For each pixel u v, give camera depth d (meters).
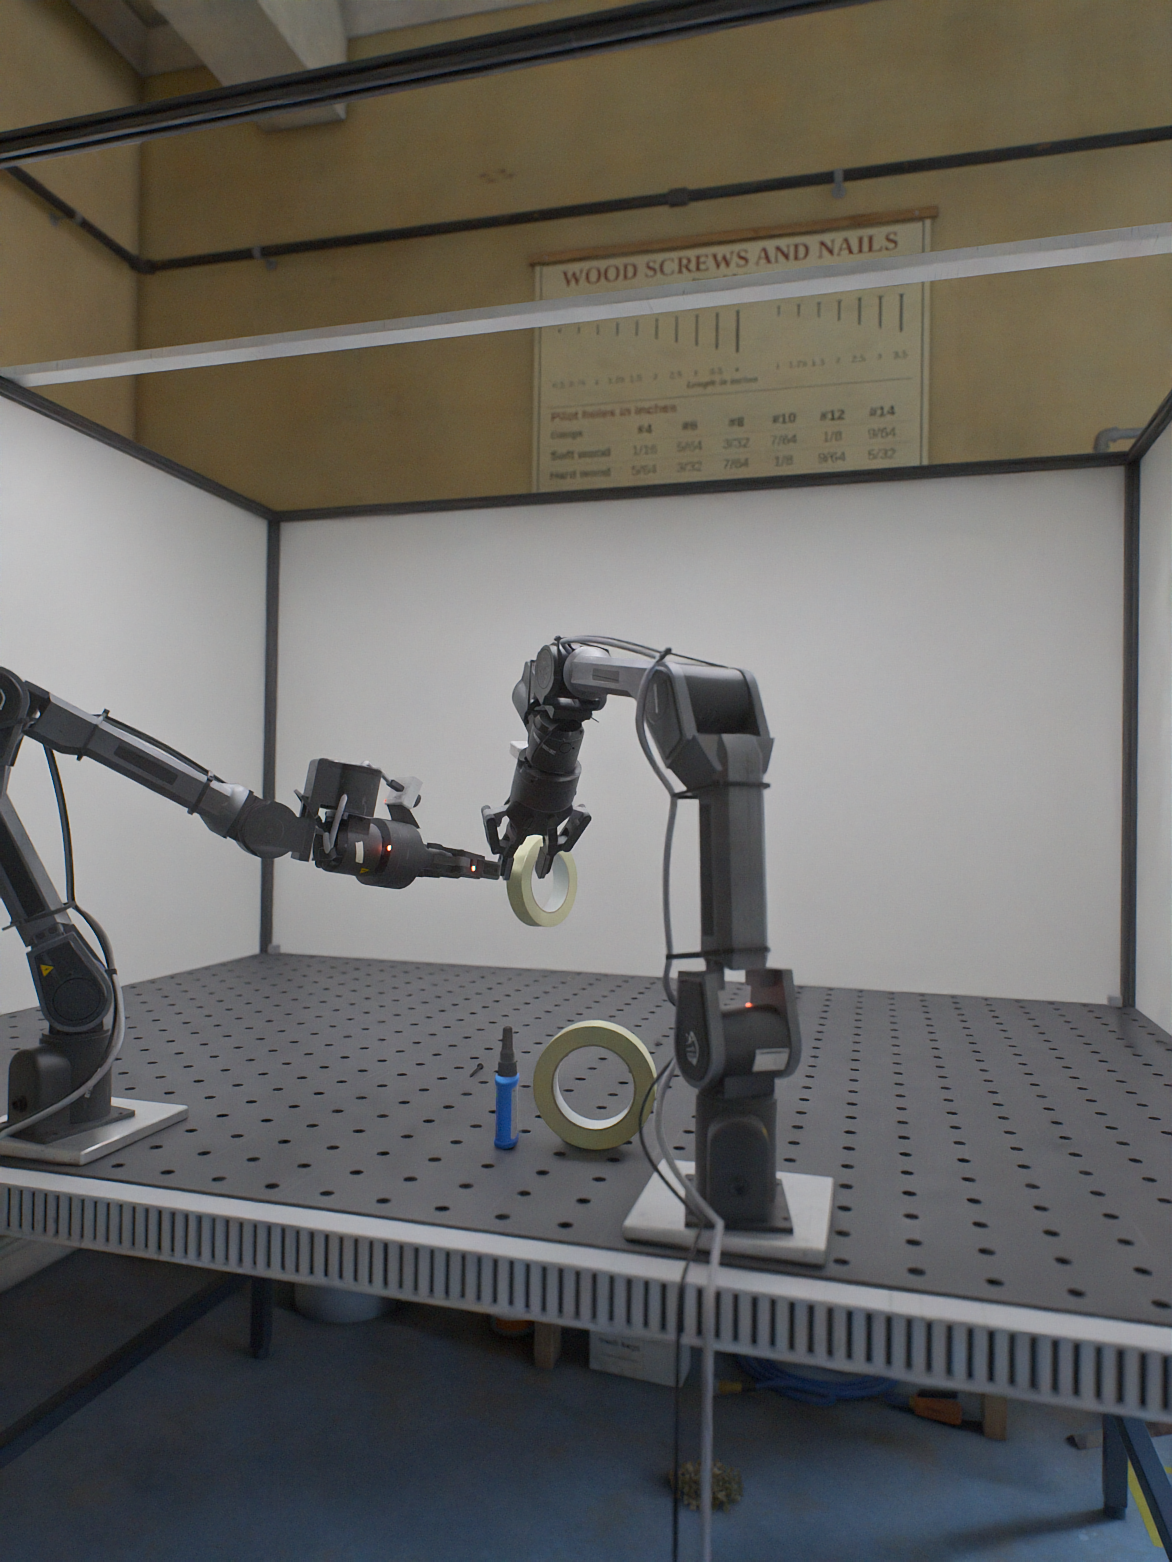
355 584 2.116
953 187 2.295
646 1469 1.774
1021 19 2.265
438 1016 1.545
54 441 1.594
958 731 1.792
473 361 2.571
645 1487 1.727
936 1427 1.907
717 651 1.909
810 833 1.858
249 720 2.099
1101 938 1.725
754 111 2.407
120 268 2.751
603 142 2.497
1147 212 2.196
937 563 1.806
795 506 1.874
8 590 1.513
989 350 2.271
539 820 1.222
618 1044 0.963
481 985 1.808
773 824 1.876
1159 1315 0.665
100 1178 0.878
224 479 2.741
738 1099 0.789
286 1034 1.413
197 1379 2.026
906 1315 0.670
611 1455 1.811
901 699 1.819
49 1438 1.834
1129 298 2.202
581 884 1.974
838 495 1.854
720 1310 0.707
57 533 1.602
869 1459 1.810
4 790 0.961
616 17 0.772
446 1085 1.174
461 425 2.577
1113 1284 0.708
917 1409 1.938
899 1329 0.672
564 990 1.772
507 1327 2.207
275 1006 1.600
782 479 1.865
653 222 2.463
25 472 1.540
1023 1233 0.790
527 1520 1.644
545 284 2.519
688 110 2.446
